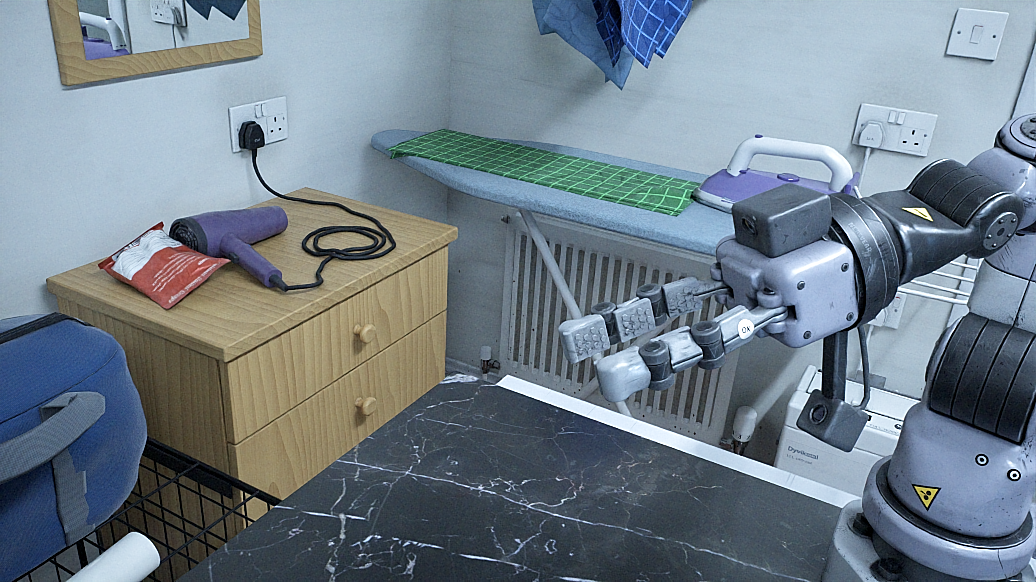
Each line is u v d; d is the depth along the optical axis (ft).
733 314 1.255
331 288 4.371
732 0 5.820
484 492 2.503
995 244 1.396
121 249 4.308
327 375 4.548
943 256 1.362
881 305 1.318
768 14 5.738
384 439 2.712
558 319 7.169
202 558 4.548
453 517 2.394
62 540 3.251
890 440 5.439
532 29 6.625
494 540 2.320
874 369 6.236
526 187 5.260
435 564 2.223
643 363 1.212
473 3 6.798
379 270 4.654
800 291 1.256
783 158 6.025
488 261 7.626
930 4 5.255
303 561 2.203
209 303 4.131
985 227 1.371
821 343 6.365
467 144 6.044
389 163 6.702
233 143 5.192
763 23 5.774
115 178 4.555
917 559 1.974
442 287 5.388
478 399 2.961
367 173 6.486
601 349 1.365
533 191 5.197
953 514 1.931
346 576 2.164
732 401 6.908
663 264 6.506
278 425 4.290
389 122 6.564
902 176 5.681
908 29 5.362
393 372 5.132
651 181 5.511
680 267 6.445
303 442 4.514
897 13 5.361
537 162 5.743
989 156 1.444
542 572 2.221
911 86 5.466
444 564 2.225
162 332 3.935
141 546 3.135
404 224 5.270
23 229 4.173
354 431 4.922
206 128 5.009
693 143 6.310
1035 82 5.080
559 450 2.718
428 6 6.620
